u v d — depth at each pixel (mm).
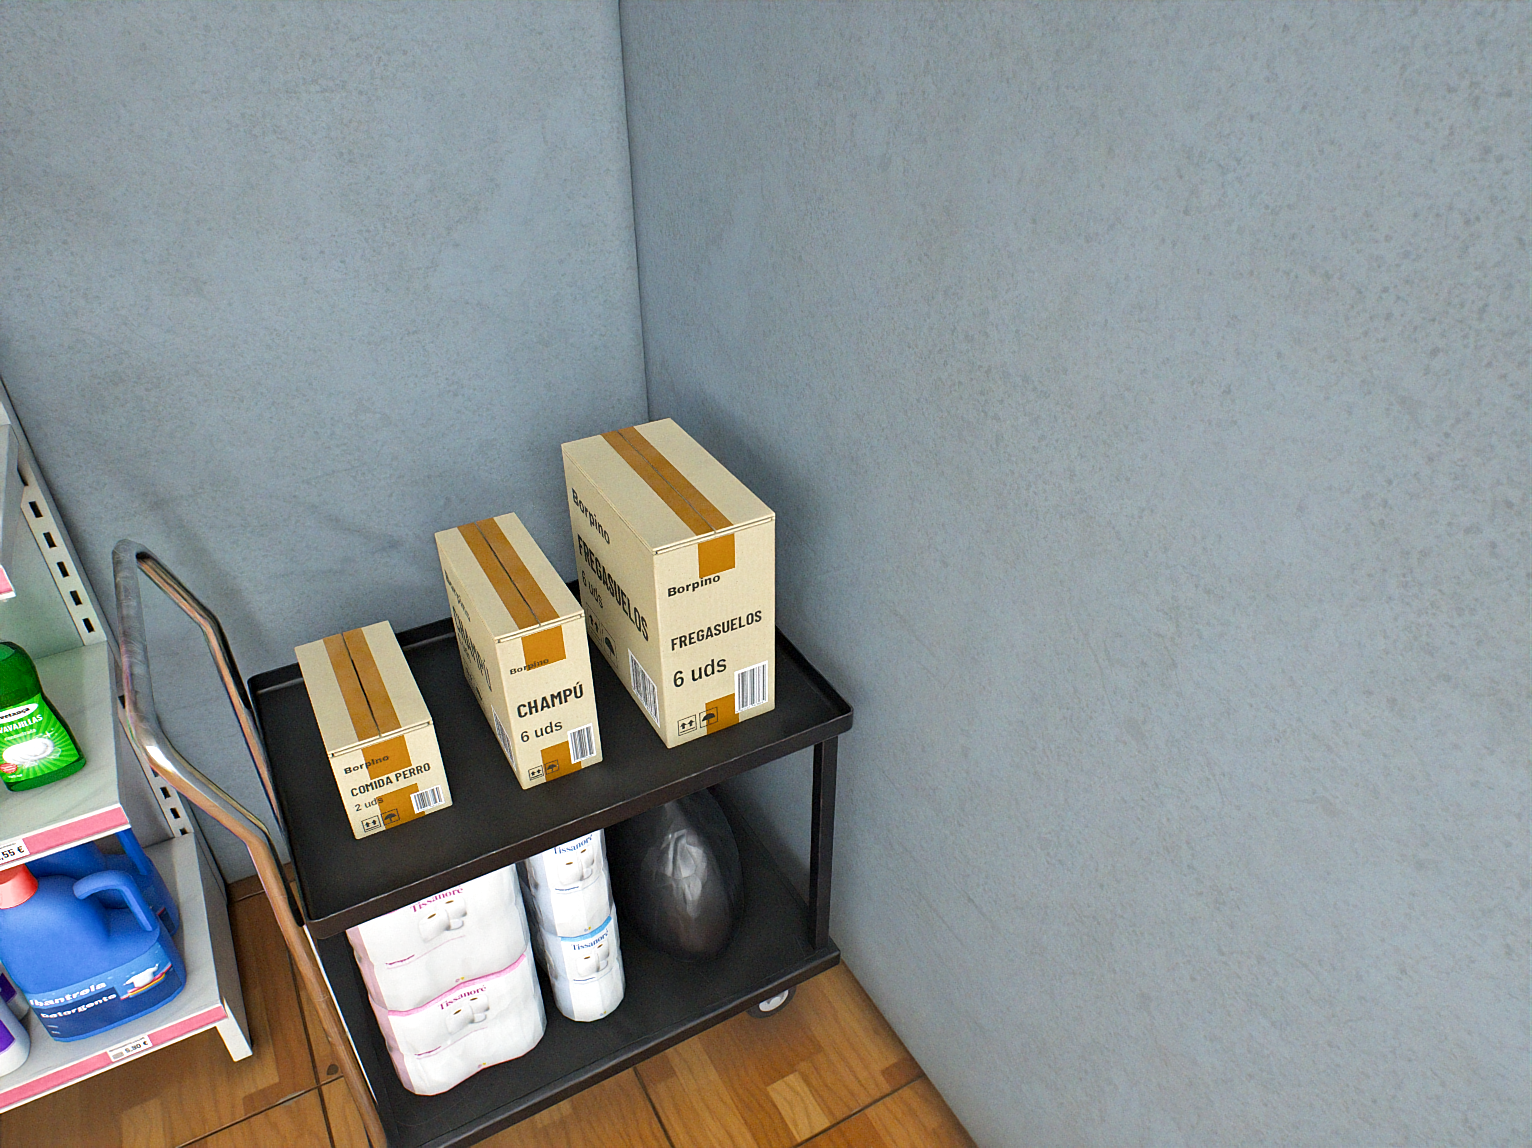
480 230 1627
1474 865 742
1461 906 760
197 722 1807
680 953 1612
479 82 1521
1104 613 1010
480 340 1715
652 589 1250
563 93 1585
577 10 1536
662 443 1419
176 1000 1566
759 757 1349
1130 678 1004
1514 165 596
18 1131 1614
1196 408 845
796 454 1474
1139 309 867
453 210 1593
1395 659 752
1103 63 828
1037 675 1131
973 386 1087
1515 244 608
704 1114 1639
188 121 1373
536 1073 1519
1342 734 810
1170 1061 1116
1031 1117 1421
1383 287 684
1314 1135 958
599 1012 1575
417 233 1584
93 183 1356
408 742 1224
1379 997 849
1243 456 818
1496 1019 760
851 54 1107
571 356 1807
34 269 1371
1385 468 718
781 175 1298
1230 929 980
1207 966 1022
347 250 1548
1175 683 953
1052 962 1266
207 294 1486
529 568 1302
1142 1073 1167
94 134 1330
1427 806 762
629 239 1753
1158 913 1065
